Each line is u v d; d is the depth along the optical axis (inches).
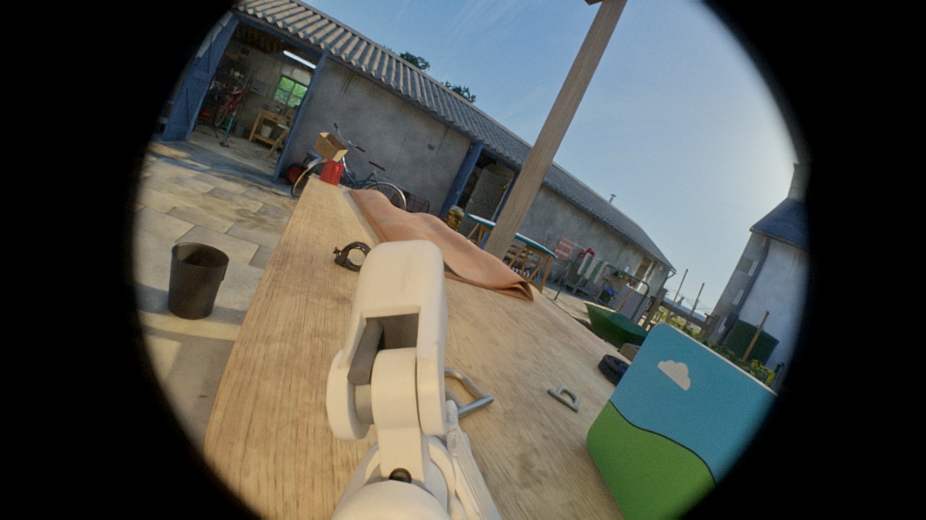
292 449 6.60
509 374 15.79
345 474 6.69
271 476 5.67
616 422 11.46
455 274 29.98
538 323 27.88
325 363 10.16
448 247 41.04
